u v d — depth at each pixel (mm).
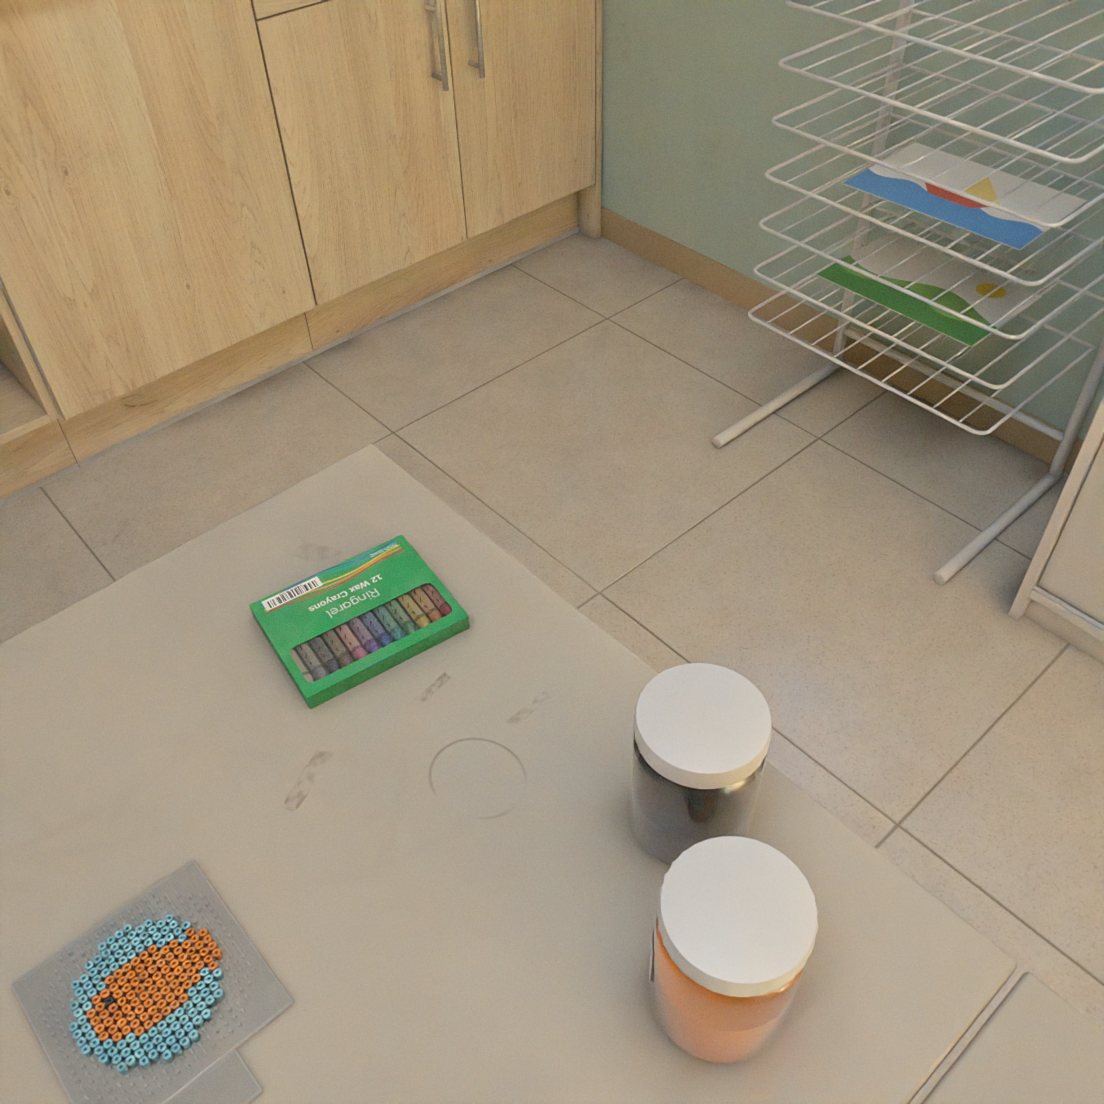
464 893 564
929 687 1561
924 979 522
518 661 679
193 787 616
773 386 2117
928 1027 505
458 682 668
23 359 1758
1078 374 1789
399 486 807
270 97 1793
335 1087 493
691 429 2024
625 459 1964
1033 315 1799
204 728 647
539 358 2211
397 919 554
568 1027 511
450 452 1993
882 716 1526
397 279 2291
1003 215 1470
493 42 2051
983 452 1951
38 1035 514
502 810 600
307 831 594
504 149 2218
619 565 1764
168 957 534
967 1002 513
